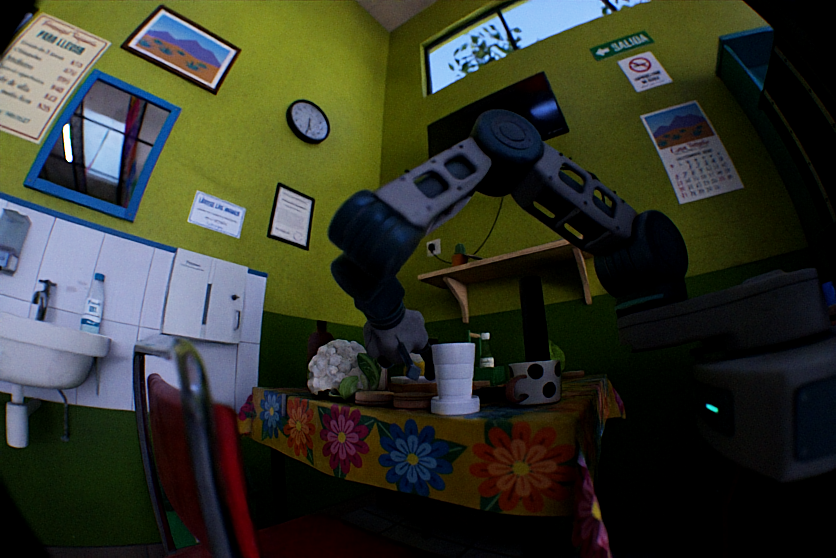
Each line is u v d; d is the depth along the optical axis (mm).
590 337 1027
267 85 1399
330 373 576
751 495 467
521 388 438
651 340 306
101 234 704
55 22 434
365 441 437
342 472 442
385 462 403
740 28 688
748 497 471
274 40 1465
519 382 443
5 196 401
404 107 2130
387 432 418
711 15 790
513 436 307
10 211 391
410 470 374
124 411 664
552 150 357
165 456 228
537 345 549
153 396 263
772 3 98
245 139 1261
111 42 681
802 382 85
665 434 754
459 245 1358
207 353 964
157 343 212
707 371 196
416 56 2252
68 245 601
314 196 1570
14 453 303
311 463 502
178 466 201
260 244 1259
